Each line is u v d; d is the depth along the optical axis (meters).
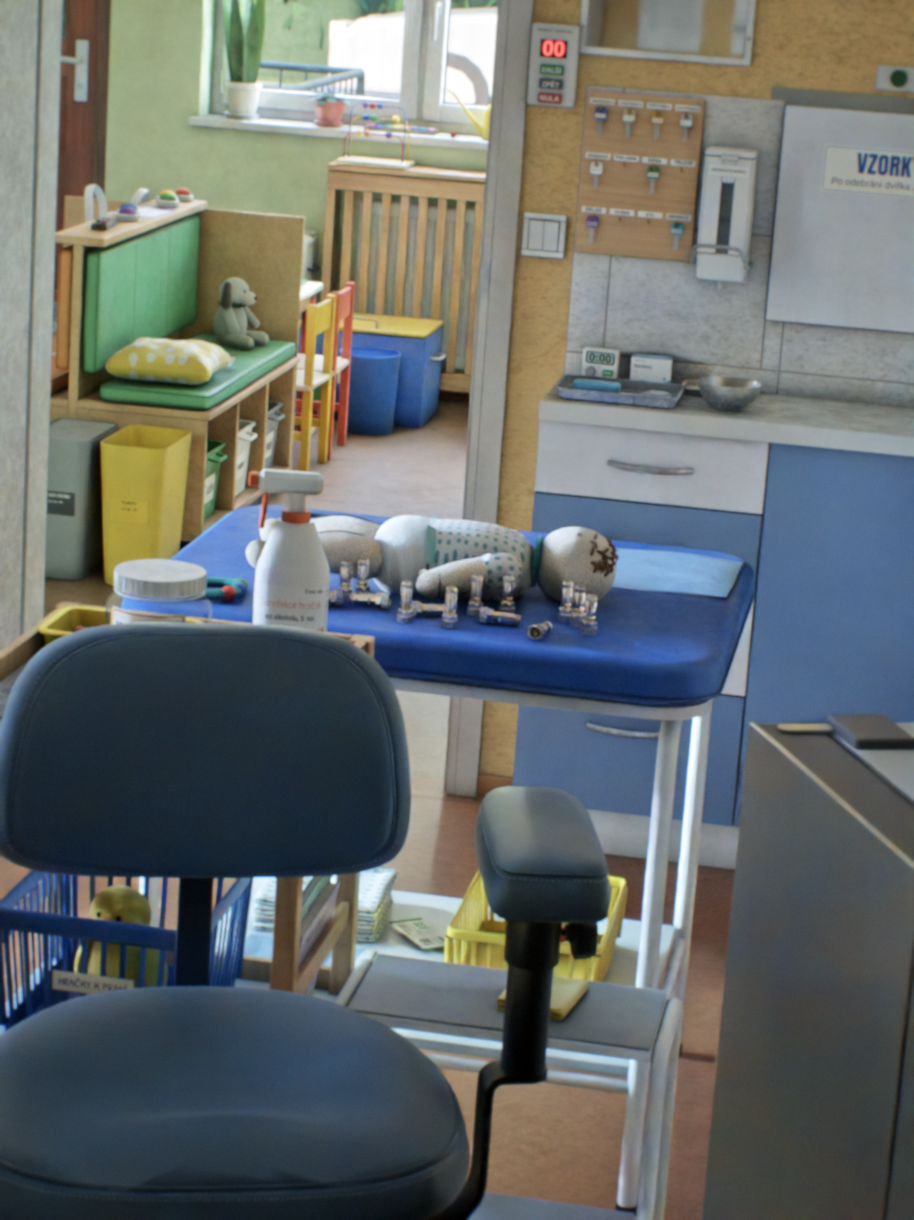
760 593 5.093
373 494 8.282
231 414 7.523
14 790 2.798
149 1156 2.543
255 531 4.188
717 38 5.162
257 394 7.831
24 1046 2.722
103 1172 2.527
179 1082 2.718
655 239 5.262
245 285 7.916
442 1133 2.657
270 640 2.829
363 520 4.268
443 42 9.755
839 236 5.198
